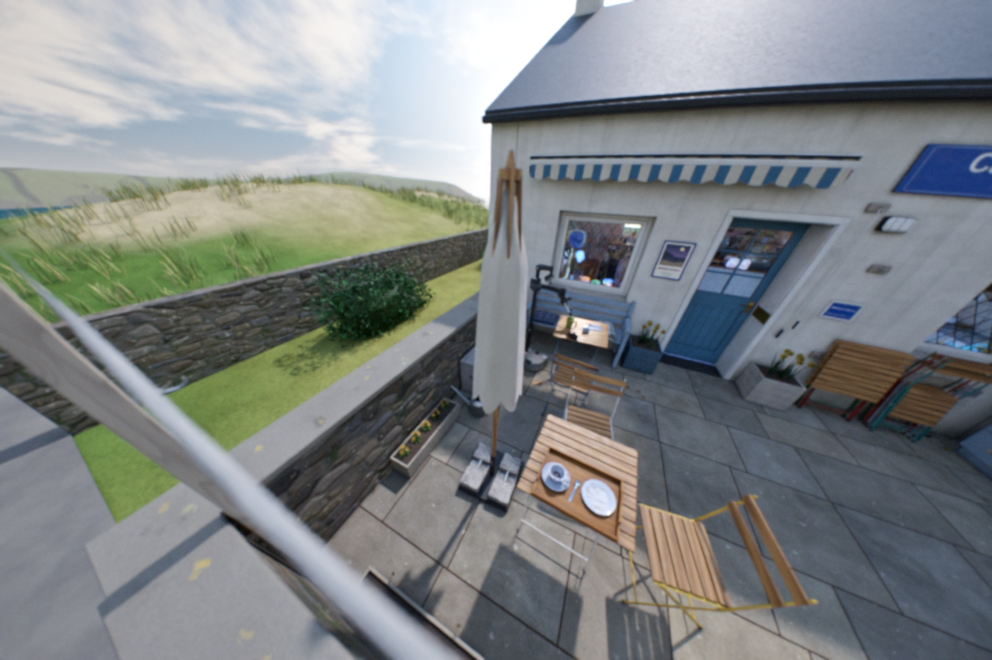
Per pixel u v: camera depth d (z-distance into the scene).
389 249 5.162
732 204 2.418
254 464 1.166
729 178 2.218
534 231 3.437
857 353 2.439
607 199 2.873
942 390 2.273
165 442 0.731
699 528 1.346
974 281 1.937
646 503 1.884
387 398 1.791
